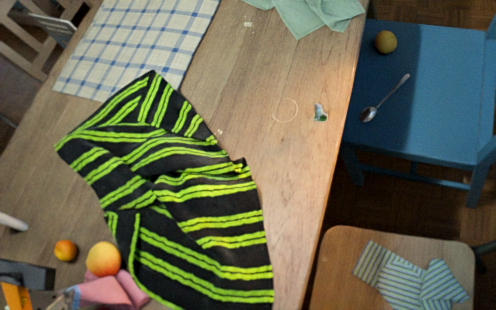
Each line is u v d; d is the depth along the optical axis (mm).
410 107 1095
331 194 1414
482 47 1156
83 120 949
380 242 890
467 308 750
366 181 1415
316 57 915
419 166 1403
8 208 826
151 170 763
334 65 890
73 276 697
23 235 774
